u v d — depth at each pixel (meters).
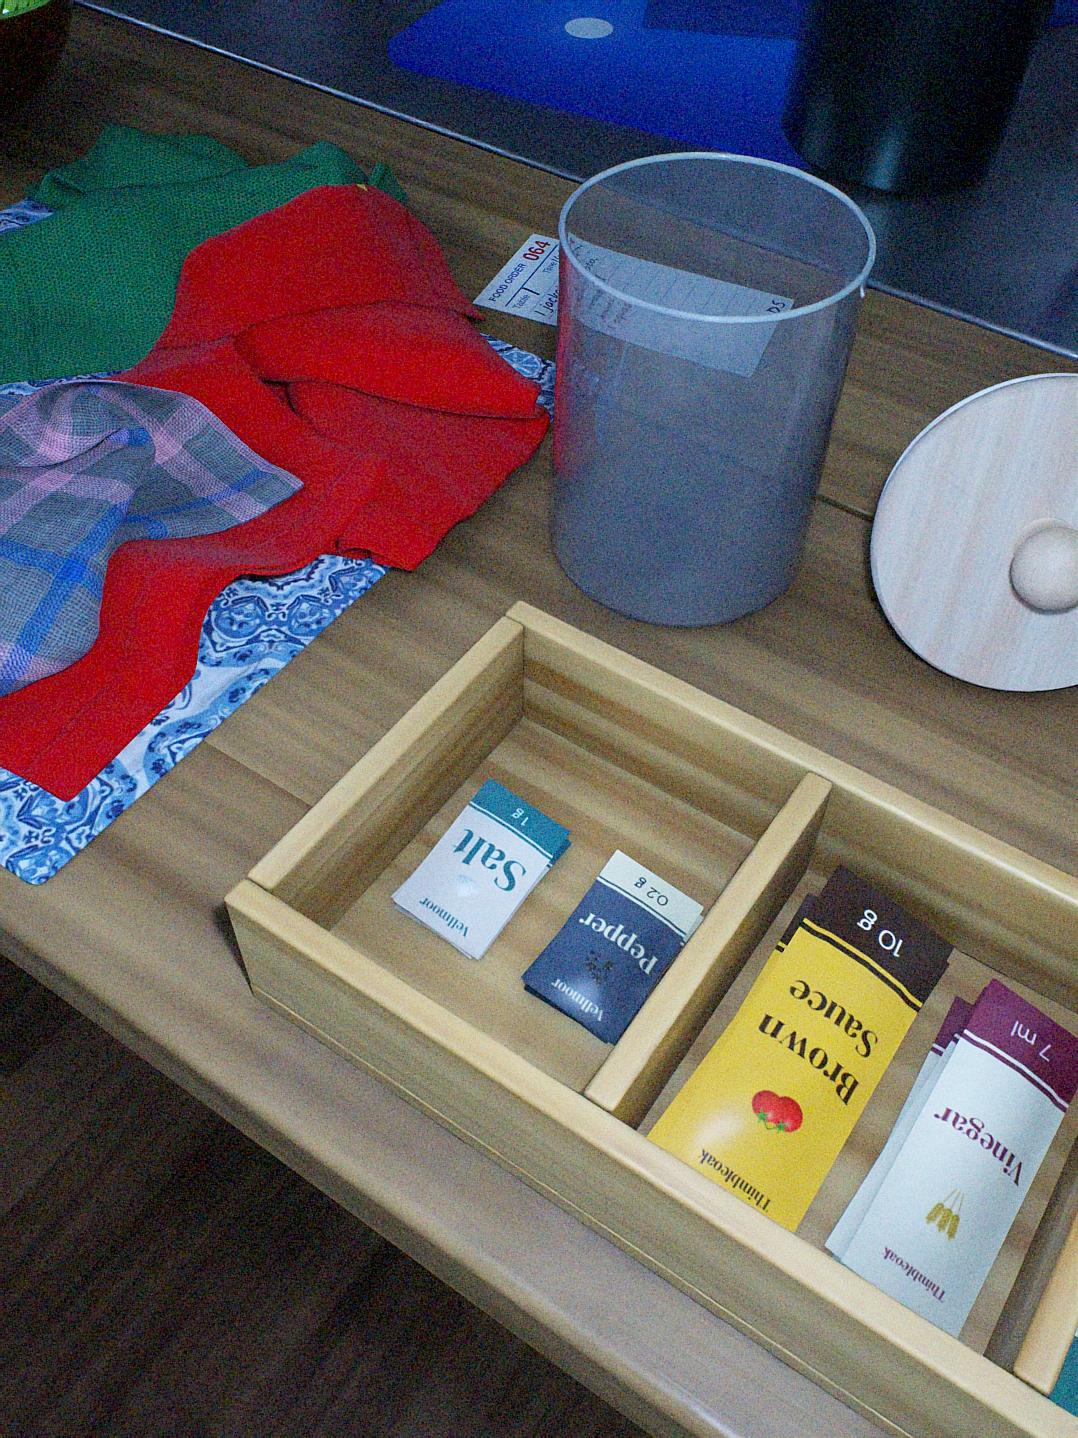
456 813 0.378
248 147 0.646
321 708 0.413
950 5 0.555
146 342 0.532
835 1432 0.284
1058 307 0.568
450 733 0.360
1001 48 0.574
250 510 0.444
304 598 0.443
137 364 0.511
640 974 0.340
